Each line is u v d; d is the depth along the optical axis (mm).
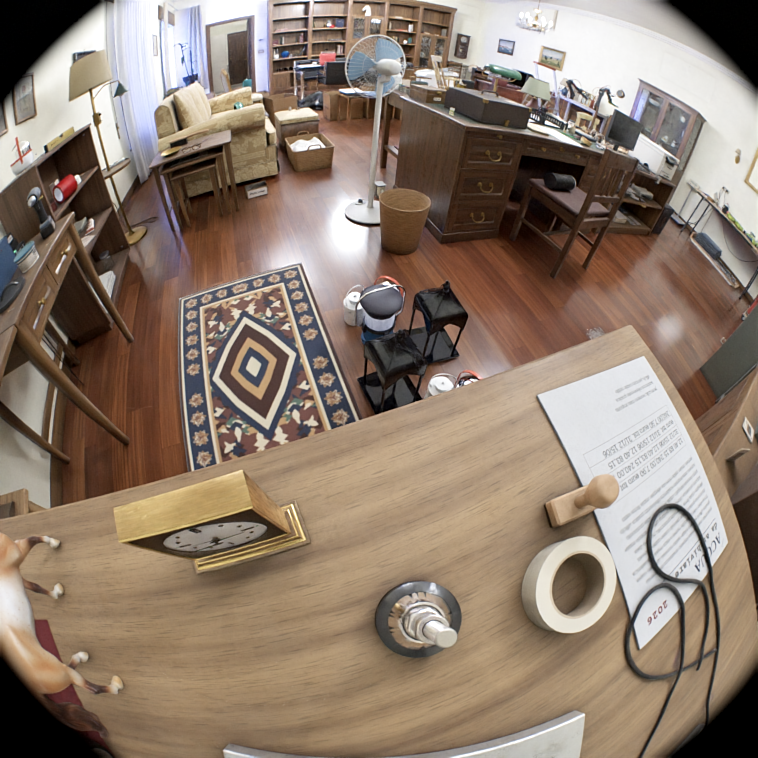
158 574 197
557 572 224
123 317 1430
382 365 1054
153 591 188
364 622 201
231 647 176
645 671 153
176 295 1527
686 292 2091
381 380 1085
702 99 1657
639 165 1799
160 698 129
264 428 1180
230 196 2123
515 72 1379
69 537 190
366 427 287
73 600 156
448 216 1716
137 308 1468
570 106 3780
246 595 202
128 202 2201
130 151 2132
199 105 1963
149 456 1069
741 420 447
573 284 1817
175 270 1637
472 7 3980
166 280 1589
